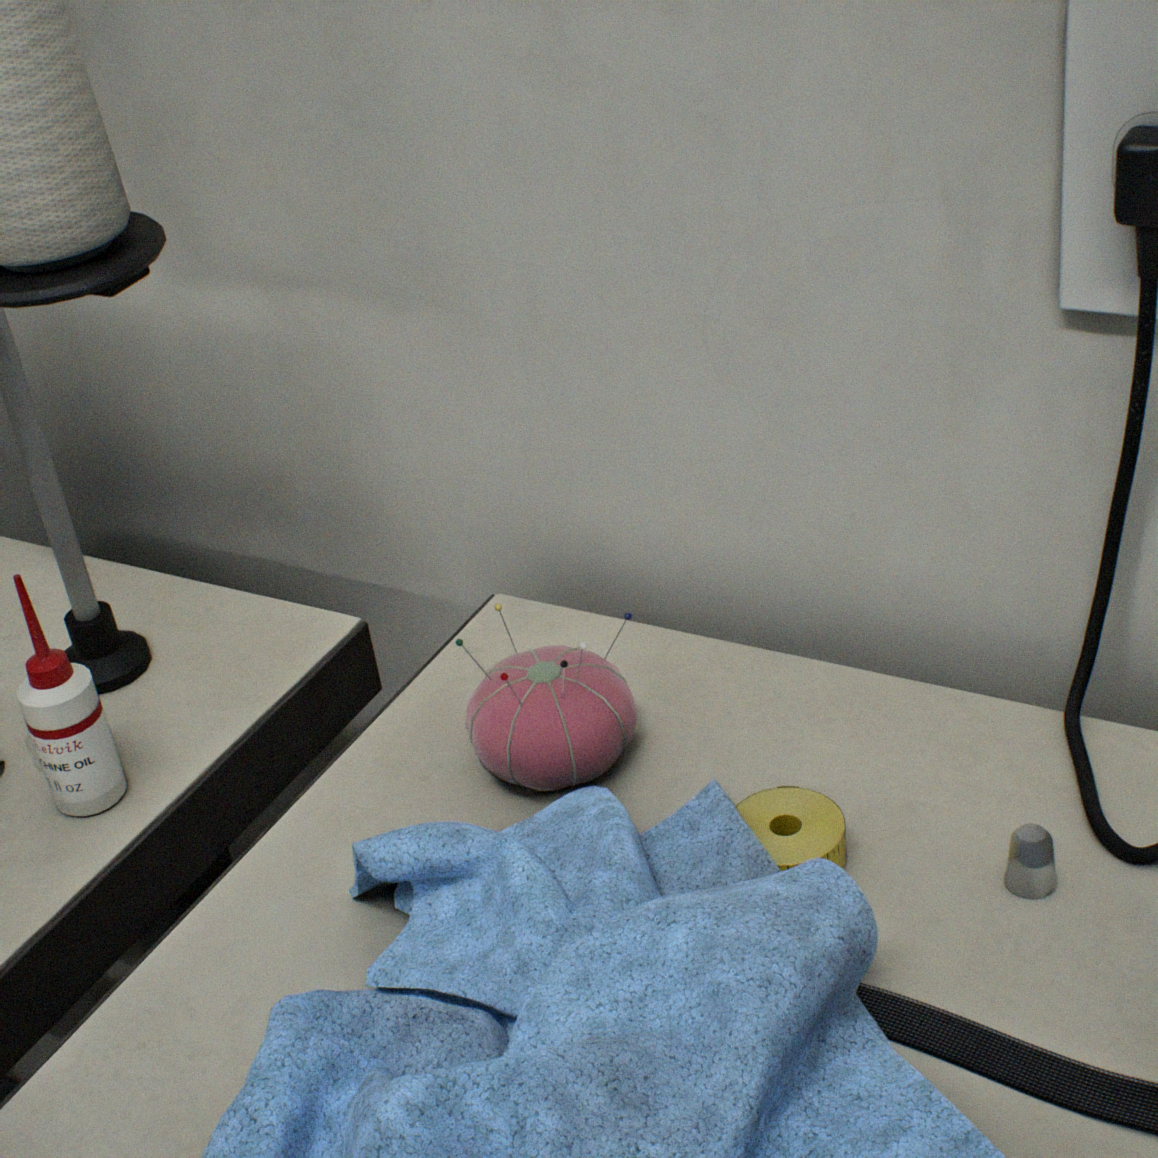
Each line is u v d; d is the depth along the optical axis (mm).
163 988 648
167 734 779
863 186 671
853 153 666
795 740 721
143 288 896
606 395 786
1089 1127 547
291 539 943
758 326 727
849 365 716
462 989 599
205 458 942
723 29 665
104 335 930
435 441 852
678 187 711
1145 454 672
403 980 615
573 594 861
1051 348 668
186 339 901
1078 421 679
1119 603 713
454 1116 505
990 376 687
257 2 766
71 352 950
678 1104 520
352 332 841
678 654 781
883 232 677
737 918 559
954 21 621
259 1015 631
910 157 656
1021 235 650
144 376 932
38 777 765
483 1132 508
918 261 676
